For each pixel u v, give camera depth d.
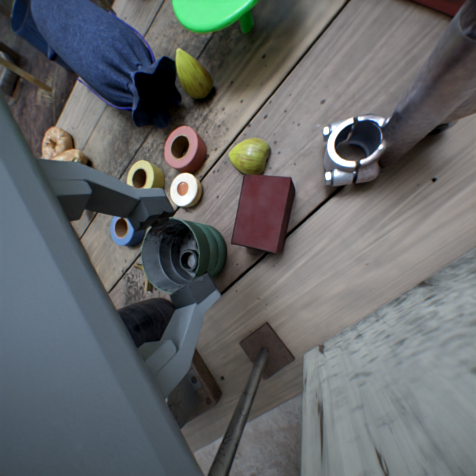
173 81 0.248
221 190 0.249
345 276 0.187
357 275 0.183
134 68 0.230
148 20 0.317
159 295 0.289
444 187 0.159
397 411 0.089
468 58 0.075
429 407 0.081
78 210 0.068
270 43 0.226
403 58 0.172
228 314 0.240
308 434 0.113
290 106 0.214
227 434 0.117
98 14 0.241
